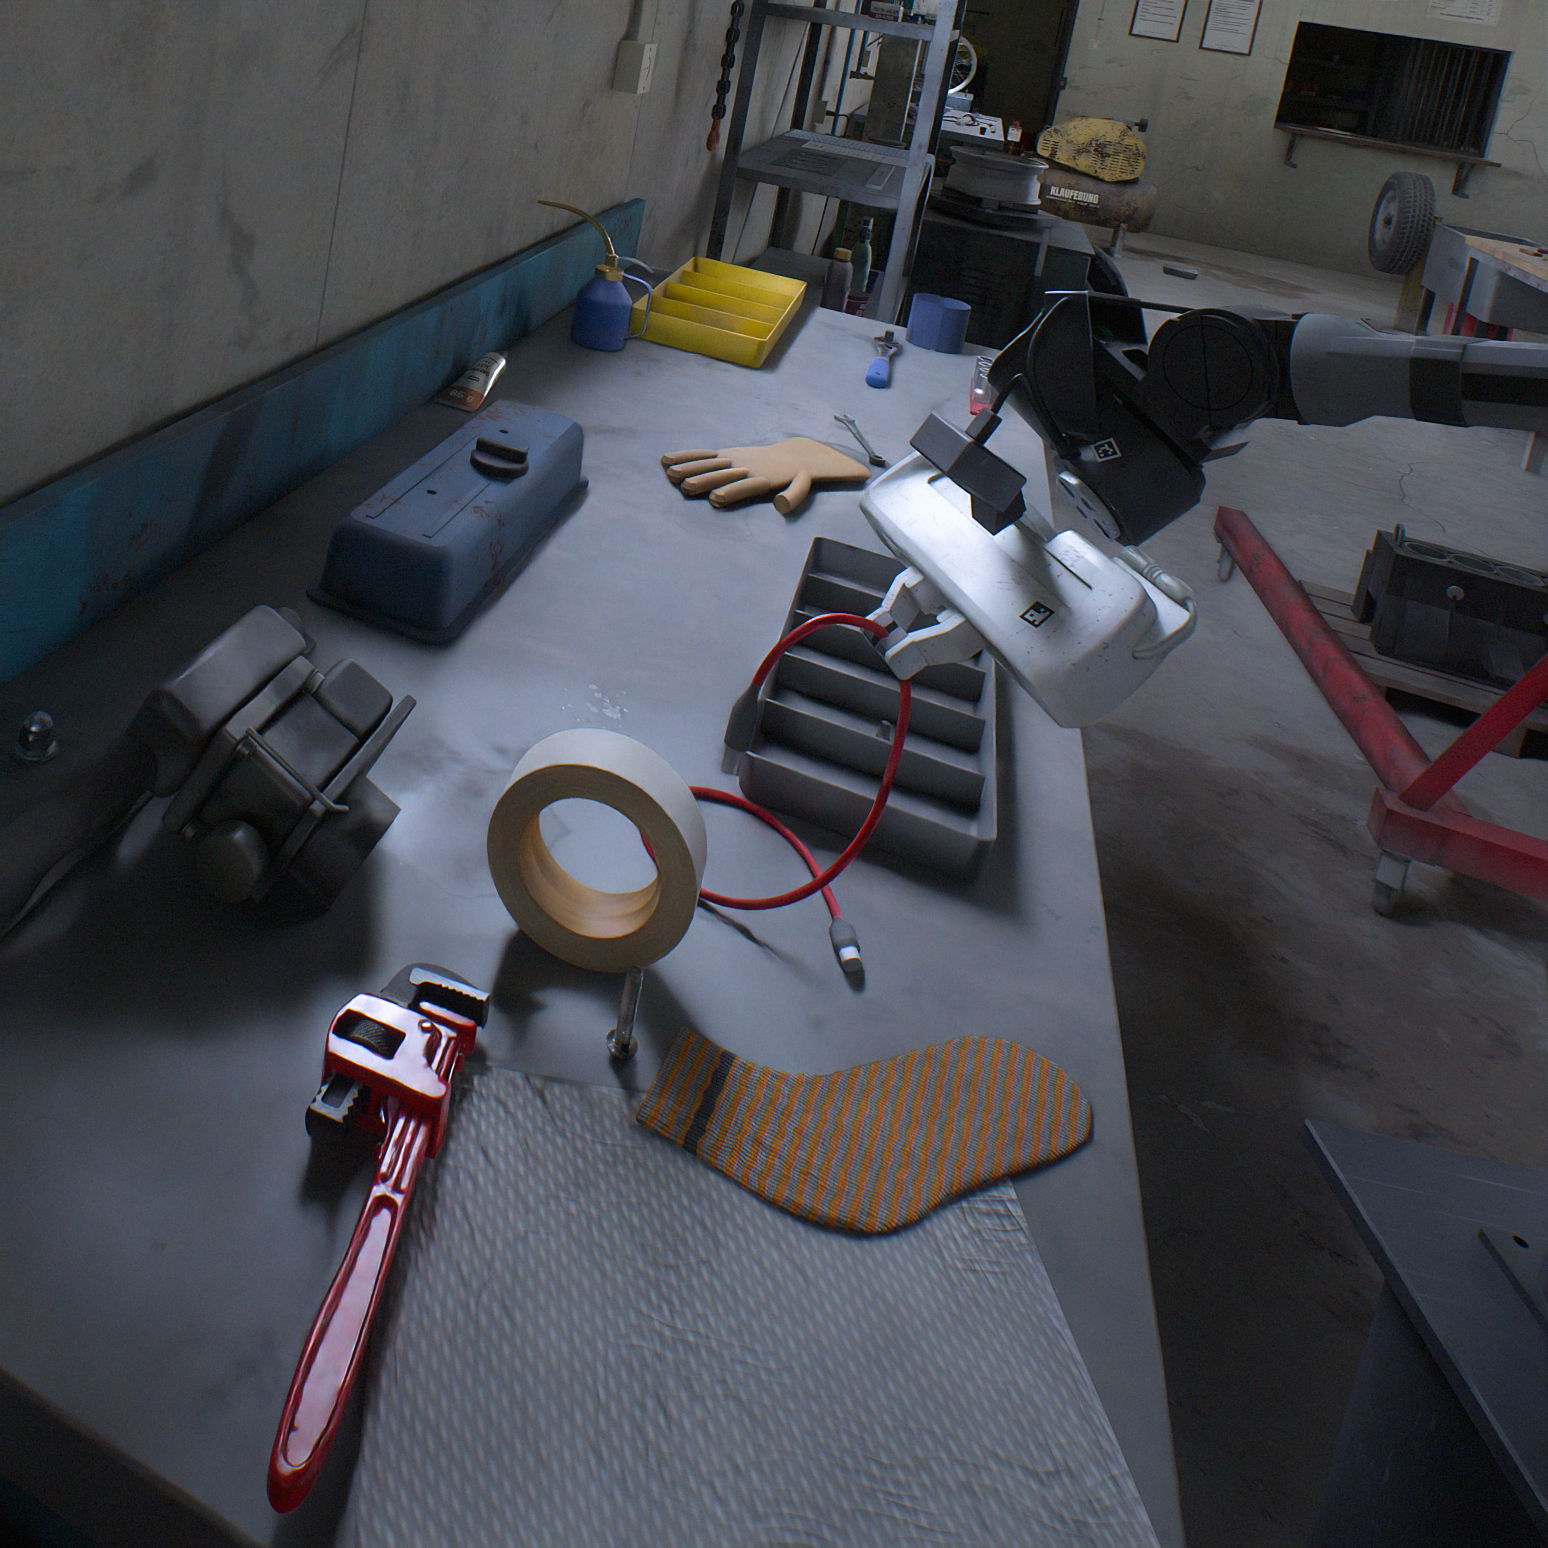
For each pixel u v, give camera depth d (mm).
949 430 698
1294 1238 1579
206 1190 550
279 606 1023
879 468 1535
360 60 1277
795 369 1888
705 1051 656
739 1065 651
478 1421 478
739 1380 506
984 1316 546
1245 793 2527
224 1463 454
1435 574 2998
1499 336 6846
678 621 1097
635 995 643
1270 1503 1284
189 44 997
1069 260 4707
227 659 753
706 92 2956
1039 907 808
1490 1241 582
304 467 1242
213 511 1091
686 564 1206
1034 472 1604
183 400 1091
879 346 2039
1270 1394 1389
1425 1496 547
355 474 1292
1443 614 2992
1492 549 4121
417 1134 564
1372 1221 589
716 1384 504
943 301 2181
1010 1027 707
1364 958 2104
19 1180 542
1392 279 9446
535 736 905
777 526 1323
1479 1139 1773
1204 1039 1877
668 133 2664
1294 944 2111
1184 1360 1411
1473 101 12143
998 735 997
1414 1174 618
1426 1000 2028
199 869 686
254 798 707
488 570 1099
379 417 1394
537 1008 671
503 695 948
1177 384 676
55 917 682
